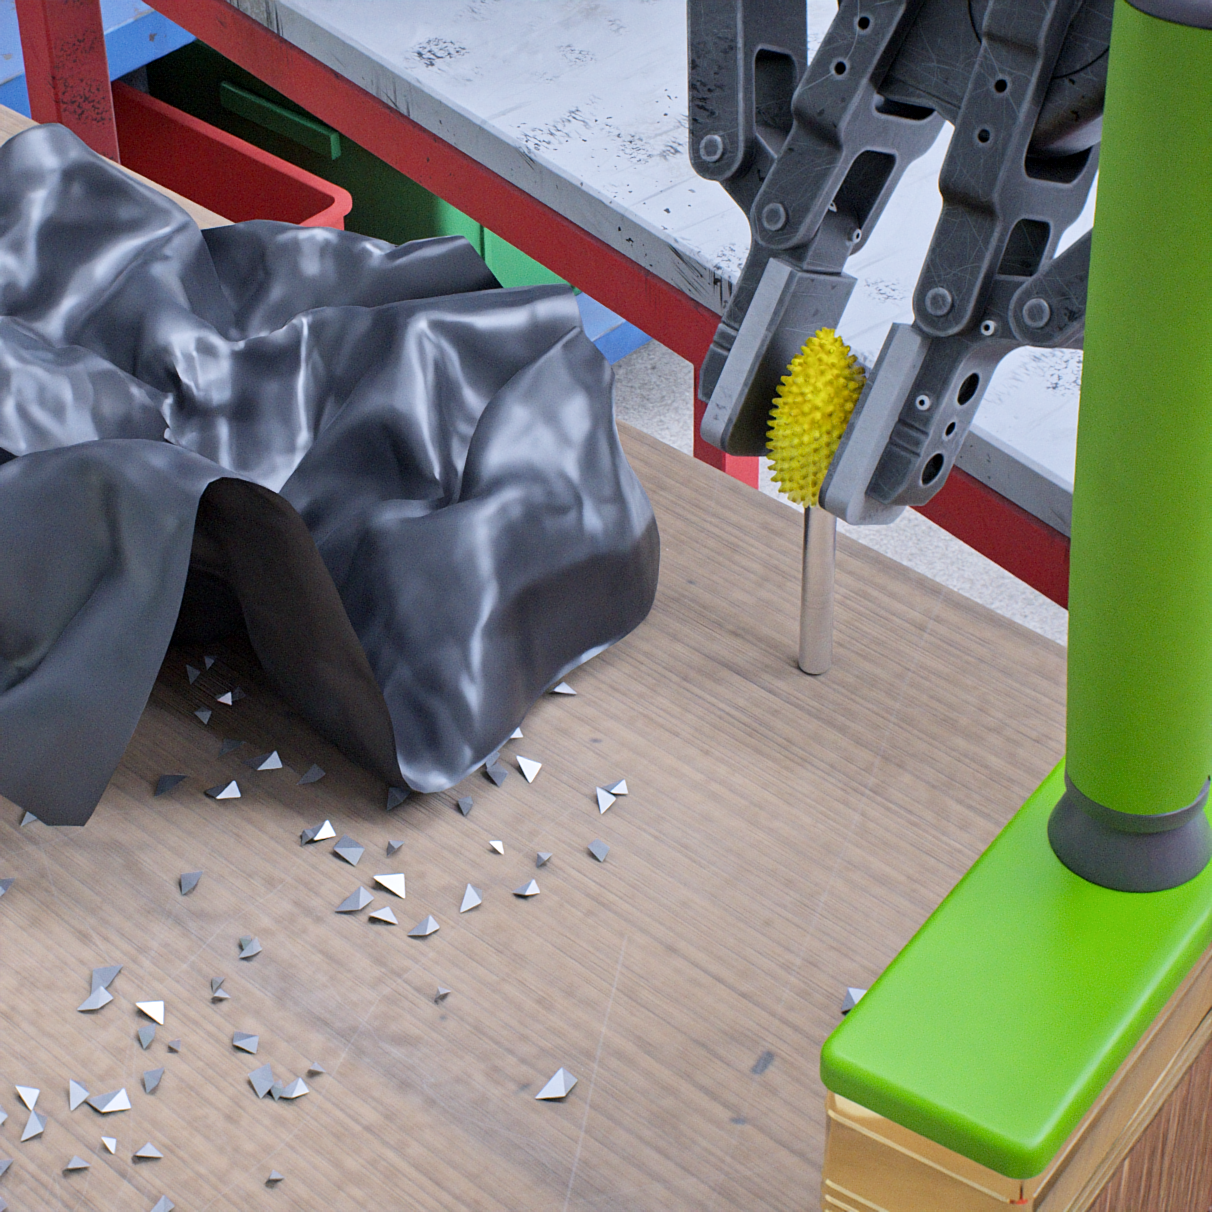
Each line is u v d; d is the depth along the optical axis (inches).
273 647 22.24
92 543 21.55
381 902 21.66
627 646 23.82
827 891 21.48
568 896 21.60
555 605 23.27
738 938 21.16
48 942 21.53
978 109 20.56
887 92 21.31
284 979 21.10
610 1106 19.98
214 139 75.40
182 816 22.52
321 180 73.40
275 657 22.30
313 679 22.16
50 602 21.75
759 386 22.08
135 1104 20.24
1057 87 20.45
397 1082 20.26
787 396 21.92
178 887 21.91
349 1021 20.74
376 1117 20.02
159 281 25.60
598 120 34.87
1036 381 30.13
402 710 22.62
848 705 23.09
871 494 21.52
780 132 22.48
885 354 21.27
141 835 22.38
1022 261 21.41
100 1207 19.54
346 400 24.65
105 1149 19.94
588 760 22.76
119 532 21.08
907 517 79.95
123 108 77.79
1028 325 20.54
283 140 79.05
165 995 21.04
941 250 20.95
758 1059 20.24
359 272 26.24
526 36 36.62
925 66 21.08
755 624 23.94
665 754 22.76
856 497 21.50
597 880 21.71
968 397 21.46
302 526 21.21
